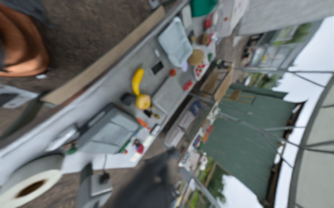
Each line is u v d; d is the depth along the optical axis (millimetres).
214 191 9572
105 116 450
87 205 411
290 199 1636
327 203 1446
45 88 936
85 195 424
